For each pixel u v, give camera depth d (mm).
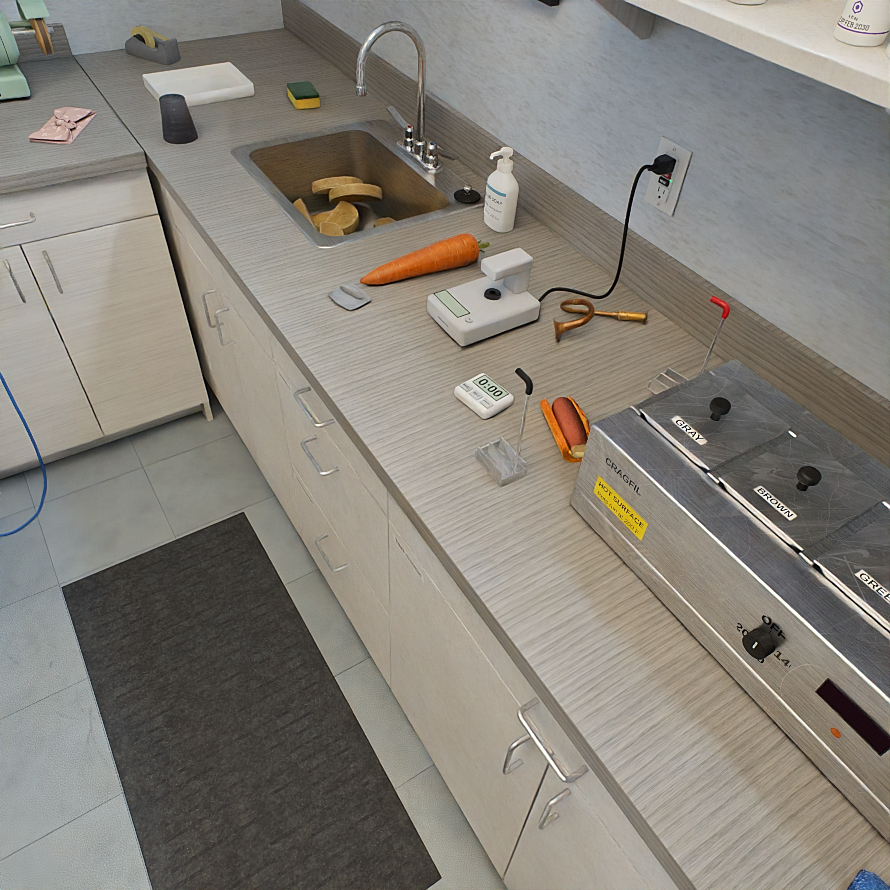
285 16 2256
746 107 1066
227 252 1409
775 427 884
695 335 1280
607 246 1390
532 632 868
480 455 1044
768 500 802
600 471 907
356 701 1734
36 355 1883
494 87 1541
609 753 774
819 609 718
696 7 812
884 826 719
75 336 1906
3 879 1462
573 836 985
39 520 2060
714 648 842
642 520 868
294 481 1731
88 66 2002
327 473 1328
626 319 1305
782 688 768
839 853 721
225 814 1549
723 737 792
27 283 1756
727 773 767
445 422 1111
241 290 1384
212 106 1870
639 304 1351
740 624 786
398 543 1186
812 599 725
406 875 1486
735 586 771
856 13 721
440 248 1359
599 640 865
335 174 1866
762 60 1022
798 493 811
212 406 2409
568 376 1199
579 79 1325
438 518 981
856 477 832
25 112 1784
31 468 2188
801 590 732
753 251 1142
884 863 717
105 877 1469
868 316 1023
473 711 1169
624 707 810
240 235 1454
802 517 788
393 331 1262
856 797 736
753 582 745
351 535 1442
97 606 1874
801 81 986
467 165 1697
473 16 1518
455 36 1594
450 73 1658
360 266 1398
